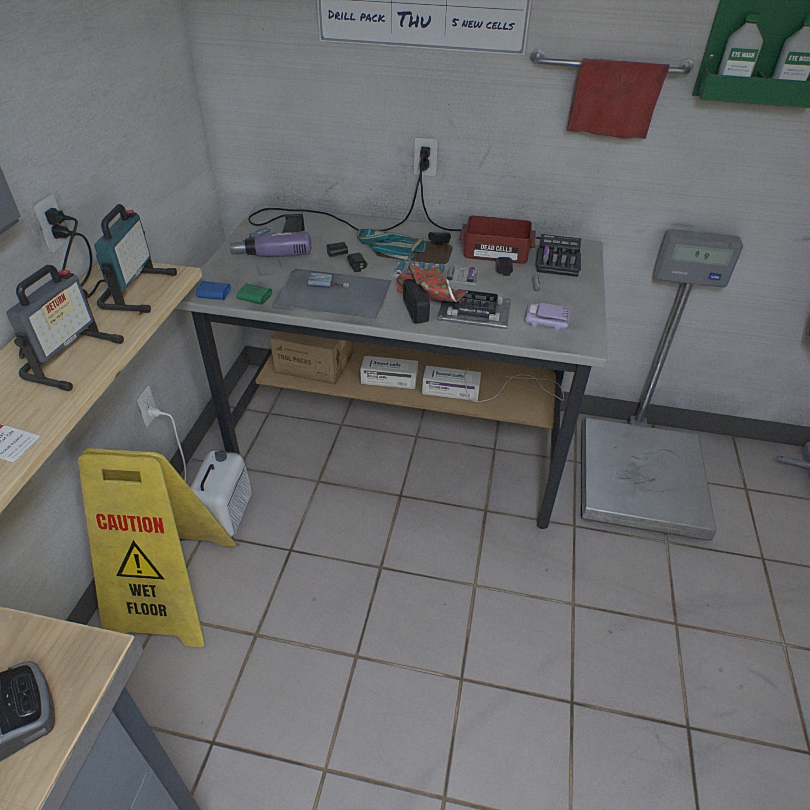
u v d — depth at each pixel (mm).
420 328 1728
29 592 1629
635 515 2123
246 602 1956
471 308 1745
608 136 1896
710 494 2298
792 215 1934
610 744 1667
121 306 1514
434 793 1577
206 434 2490
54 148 1484
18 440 1202
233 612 1931
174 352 2165
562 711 1727
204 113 2109
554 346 1676
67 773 801
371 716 1711
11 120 1352
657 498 2178
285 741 1662
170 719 1699
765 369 2297
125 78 1698
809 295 2085
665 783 1600
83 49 1529
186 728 1682
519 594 1991
